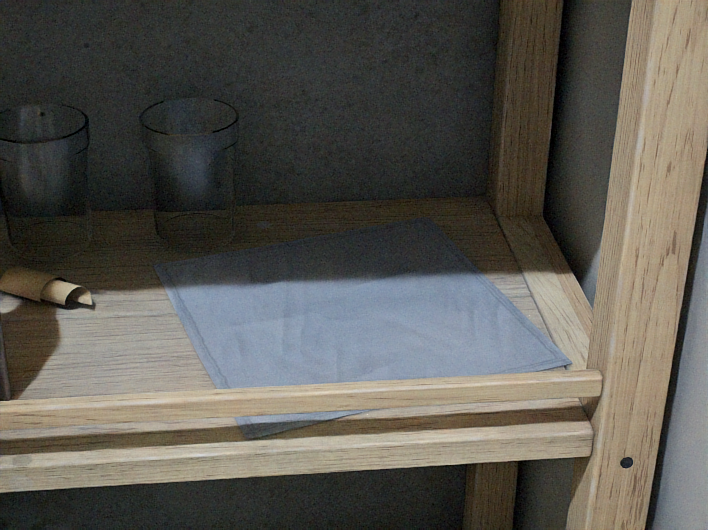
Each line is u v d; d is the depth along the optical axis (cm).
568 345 81.3
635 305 68.6
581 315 84.5
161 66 92.5
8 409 67.6
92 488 110.5
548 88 92.3
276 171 97.7
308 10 91.7
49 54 91.1
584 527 76.5
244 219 95.8
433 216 96.6
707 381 68.6
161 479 71.3
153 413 68.7
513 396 70.9
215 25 91.5
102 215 96.0
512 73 91.4
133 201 97.5
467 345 80.6
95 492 110.8
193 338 80.9
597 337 72.1
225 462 71.2
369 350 79.9
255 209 97.3
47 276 83.8
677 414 73.4
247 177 97.7
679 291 68.4
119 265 89.4
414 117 96.8
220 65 93.0
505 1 90.7
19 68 91.4
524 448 73.2
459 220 96.1
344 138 97.0
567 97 93.2
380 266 89.4
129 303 84.9
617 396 71.5
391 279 87.8
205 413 69.0
